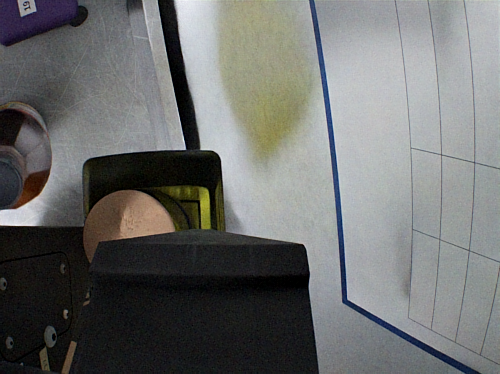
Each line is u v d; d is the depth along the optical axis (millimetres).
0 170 199
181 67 413
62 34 370
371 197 179
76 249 119
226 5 294
